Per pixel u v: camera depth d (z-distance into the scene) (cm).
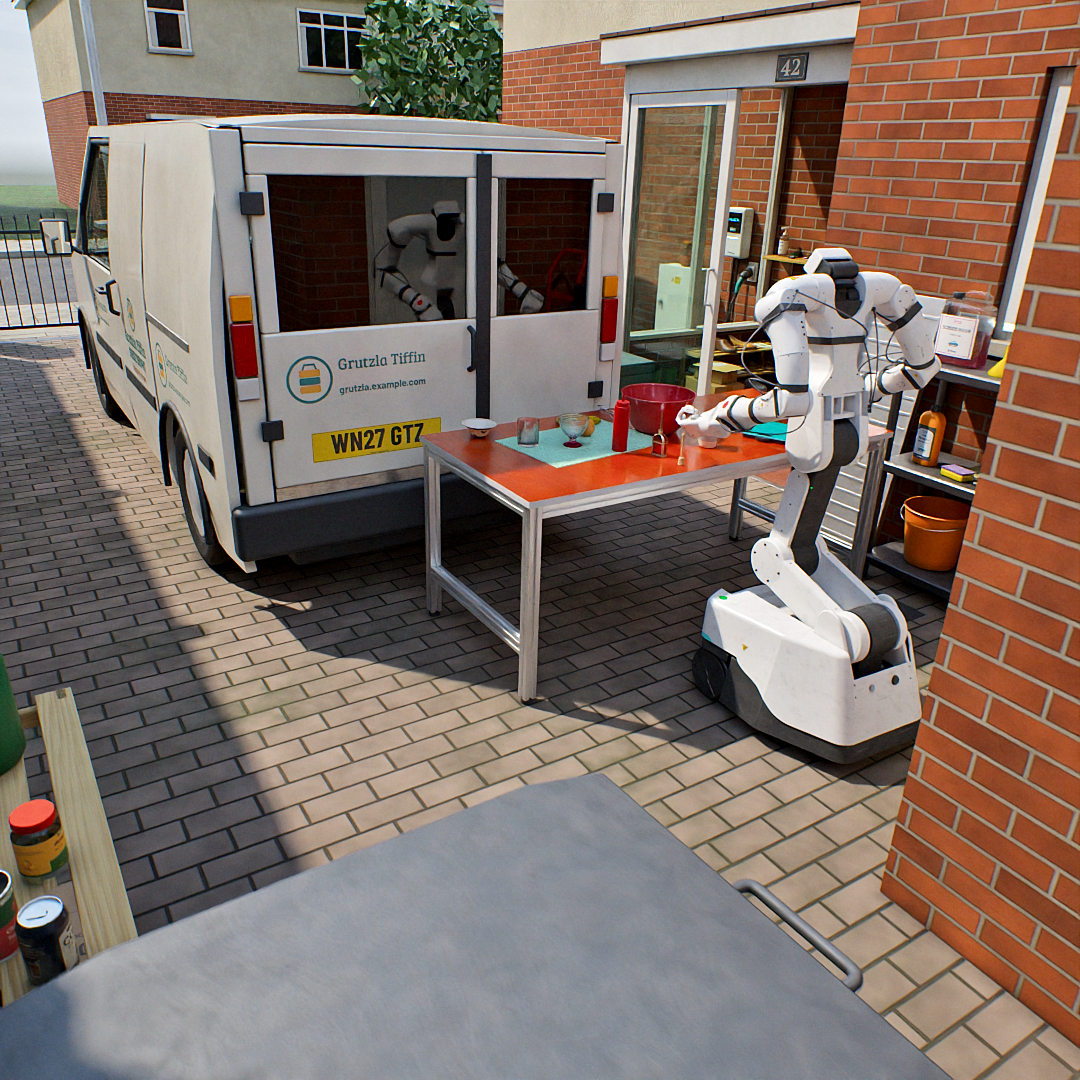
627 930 82.3
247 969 76.6
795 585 282.0
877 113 391.7
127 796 253.7
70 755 171.7
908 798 214.8
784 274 655.1
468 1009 73.9
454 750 277.3
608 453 315.2
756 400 261.4
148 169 356.2
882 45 383.7
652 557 415.4
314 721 289.3
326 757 272.4
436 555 347.3
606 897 85.9
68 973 76.2
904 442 397.2
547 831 94.0
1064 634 174.7
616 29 758.6
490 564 403.5
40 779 259.4
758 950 82.5
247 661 321.9
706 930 83.6
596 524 450.7
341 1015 72.9
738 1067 70.1
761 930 85.5
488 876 87.7
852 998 79.2
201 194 292.0
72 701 188.3
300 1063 68.9
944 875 210.0
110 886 141.8
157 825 243.3
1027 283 168.1
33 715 188.2
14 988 124.3
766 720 279.4
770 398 251.4
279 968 76.8
